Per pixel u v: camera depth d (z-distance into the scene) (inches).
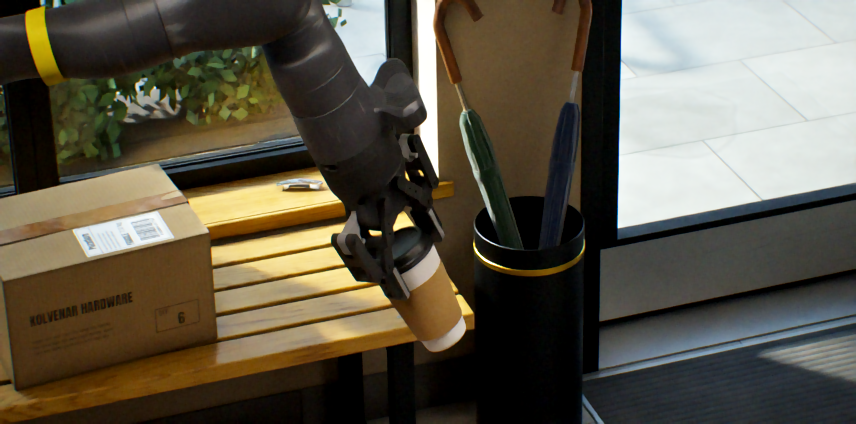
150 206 143.64
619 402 168.80
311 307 147.44
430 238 78.61
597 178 165.59
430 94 159.45
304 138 74.05
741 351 175.07
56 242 139.60
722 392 169.75
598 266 168.99
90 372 140.63
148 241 139.34
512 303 155.12
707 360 173.97
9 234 140.61
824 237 182.79
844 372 171.95
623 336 177.45
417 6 159.16
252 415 163.75
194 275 141.27
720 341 176.43
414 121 73.45
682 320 179.50
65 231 140.89
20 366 138.24
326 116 72.93
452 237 163.45
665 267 178.46
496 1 156.46
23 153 155.11
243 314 146.80
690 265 179.24
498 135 161.14
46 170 156.25
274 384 163.47
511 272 153.99
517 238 158.75
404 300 77.83
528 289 154.35
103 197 145.06
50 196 145.36
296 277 151.11
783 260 182.31
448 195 161.25
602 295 177.47
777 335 177.45
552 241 158.17
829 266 184.25
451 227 163.05
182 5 69.74
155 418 161.16
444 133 159.50
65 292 137.60
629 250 176.53
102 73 70.58
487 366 158.98
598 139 164.17
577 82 157.04
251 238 157.65
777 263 182.23
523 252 153.08
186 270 140.84
